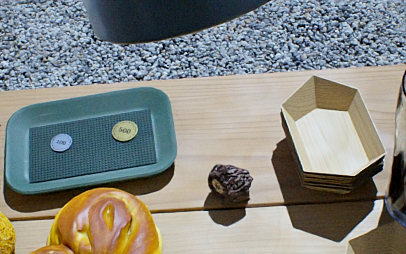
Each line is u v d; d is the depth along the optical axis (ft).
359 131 2.499
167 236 2.420
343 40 6.987
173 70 6.900
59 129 2.700
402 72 2.777
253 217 2.442
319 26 7.120
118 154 2.613
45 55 7.054
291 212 2.443
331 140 2.498
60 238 2.293
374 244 2.303
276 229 2.408
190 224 2.442
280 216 2.437
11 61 7.120
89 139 2.662
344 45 6.883
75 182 2.507
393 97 2.707
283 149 2.599
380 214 2.415
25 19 7.387
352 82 2.764
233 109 2.724
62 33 7.219
